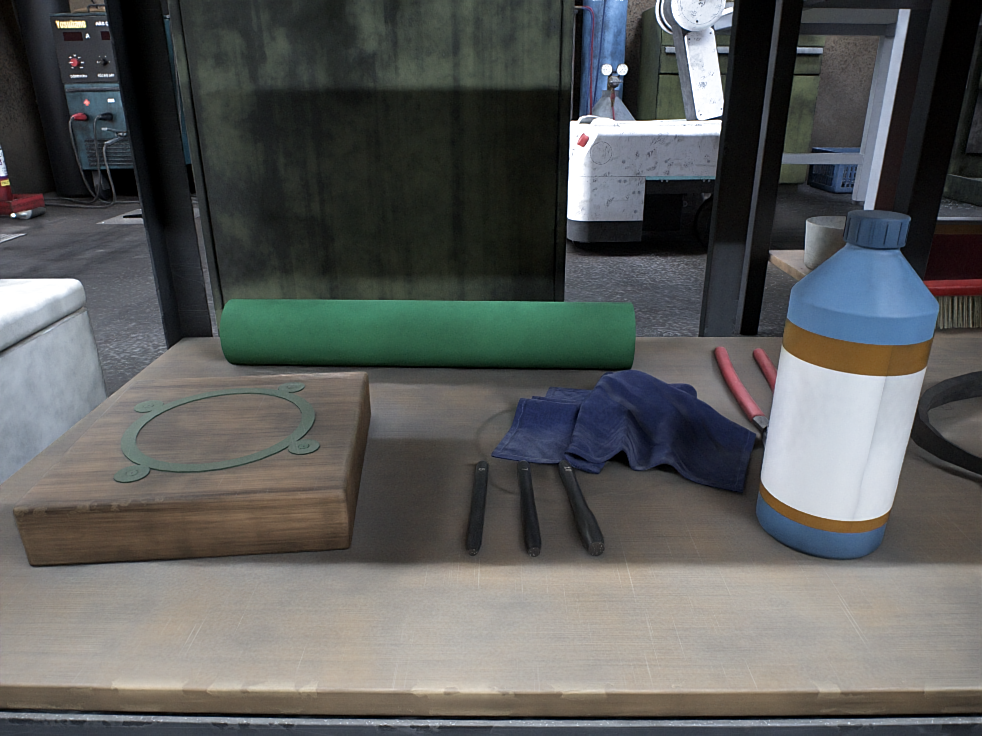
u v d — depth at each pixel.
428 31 0.854
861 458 0.405
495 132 0.898
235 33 0.856
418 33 0.855
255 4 0.844
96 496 0.424
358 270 0.968
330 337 0.704
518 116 0.891
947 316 0.982
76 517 0.418
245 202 0.934
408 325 0.701
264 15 0.849
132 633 0.378
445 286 0.976
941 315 0.973
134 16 0.702
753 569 0.428
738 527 0.469
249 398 0.558
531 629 0.382
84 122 3.154
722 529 0.467
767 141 1.341
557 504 0.496
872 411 0.393
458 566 0.432
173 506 0.421
